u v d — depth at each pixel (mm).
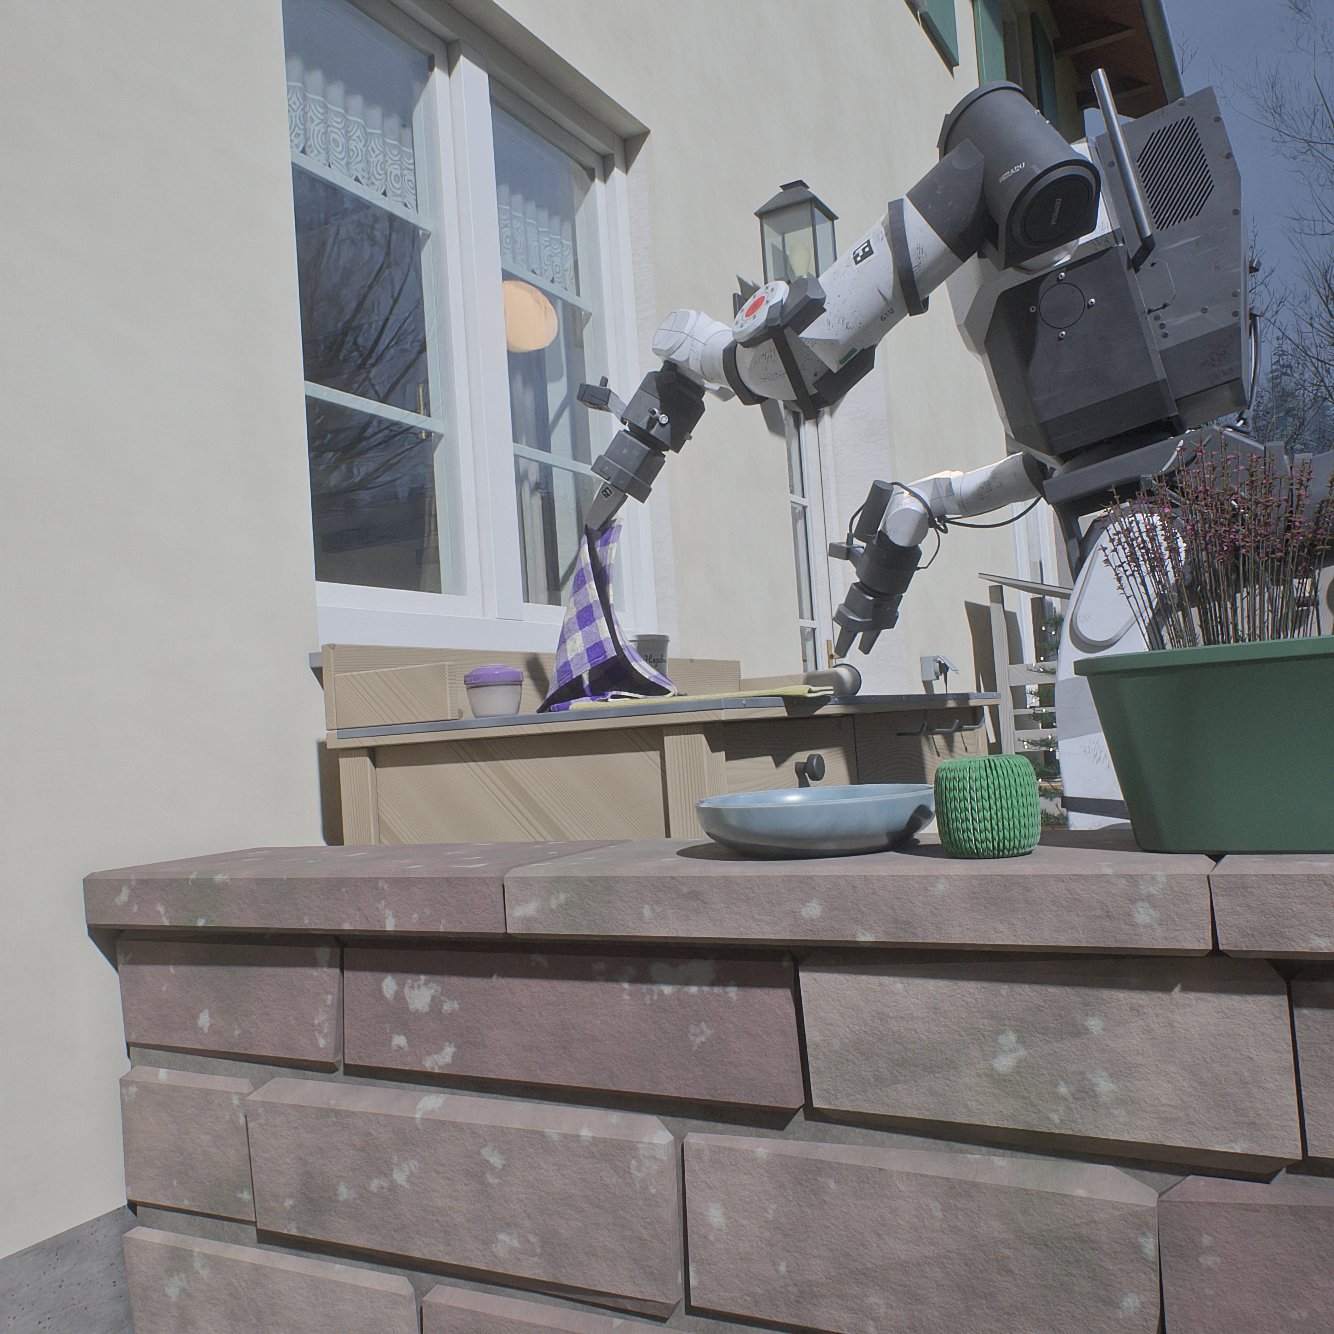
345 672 1546
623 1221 1020
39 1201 1261
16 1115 1247
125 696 1399
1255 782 809
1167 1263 816
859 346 1248
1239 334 1198
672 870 974
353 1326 1170
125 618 1408
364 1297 1164
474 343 2187
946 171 1168
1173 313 1221
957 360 4925
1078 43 7667
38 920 1285
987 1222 870
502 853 1203
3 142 1327
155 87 1512
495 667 1584
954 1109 887
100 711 1370
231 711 1532
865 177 4046
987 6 5864
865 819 942
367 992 1166
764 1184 964
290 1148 1196
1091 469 1288
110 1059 1345
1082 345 1249
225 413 1564
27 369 1328
